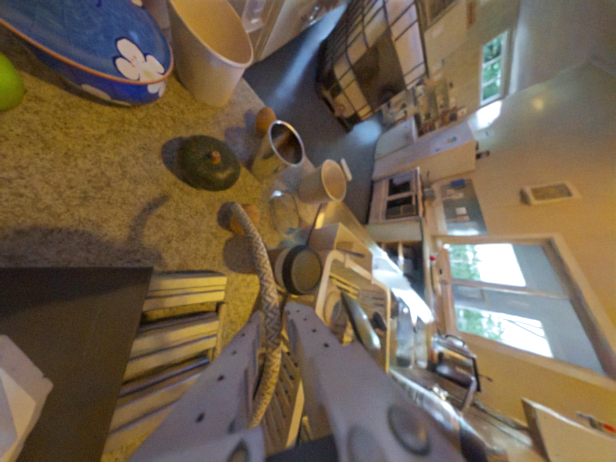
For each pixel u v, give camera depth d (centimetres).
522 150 217.4
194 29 18.0
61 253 12.1
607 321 118.4
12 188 11.0
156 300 13.5
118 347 11.4
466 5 353.0
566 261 144.6
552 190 177.8
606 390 107.4
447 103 529.0
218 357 5.4
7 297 8.8
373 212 273.2
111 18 10.6
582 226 149.9
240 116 24.9
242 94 25.7
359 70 175.6
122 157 15.0
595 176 161.0
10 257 10.7
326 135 214.9
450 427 27.3
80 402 10.0
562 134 197.2
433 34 396.3
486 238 191.9
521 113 245.1
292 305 9.1
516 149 223.1
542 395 120.8
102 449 10.4
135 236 15.0
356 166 279.5
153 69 12.7
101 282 11.2
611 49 196.8
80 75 11.1
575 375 115.8
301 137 173.8
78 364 10.1
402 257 207.7
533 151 208.2
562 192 171.3
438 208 243.7
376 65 169.7
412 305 97.0
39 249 11.4
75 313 10.3
